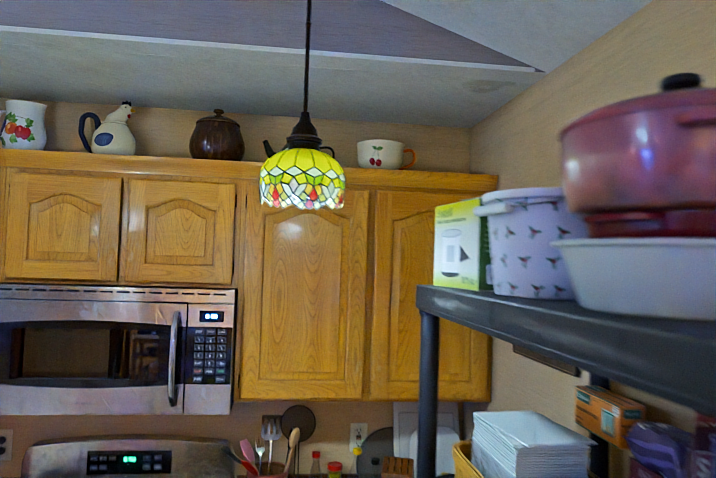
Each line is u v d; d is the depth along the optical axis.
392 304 1.962
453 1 1.475
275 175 1.054
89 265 1.833
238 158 2.026
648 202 0.542
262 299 1.907
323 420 2.232
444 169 2.334
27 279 1.812
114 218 1.848
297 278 1.916
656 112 0.533
